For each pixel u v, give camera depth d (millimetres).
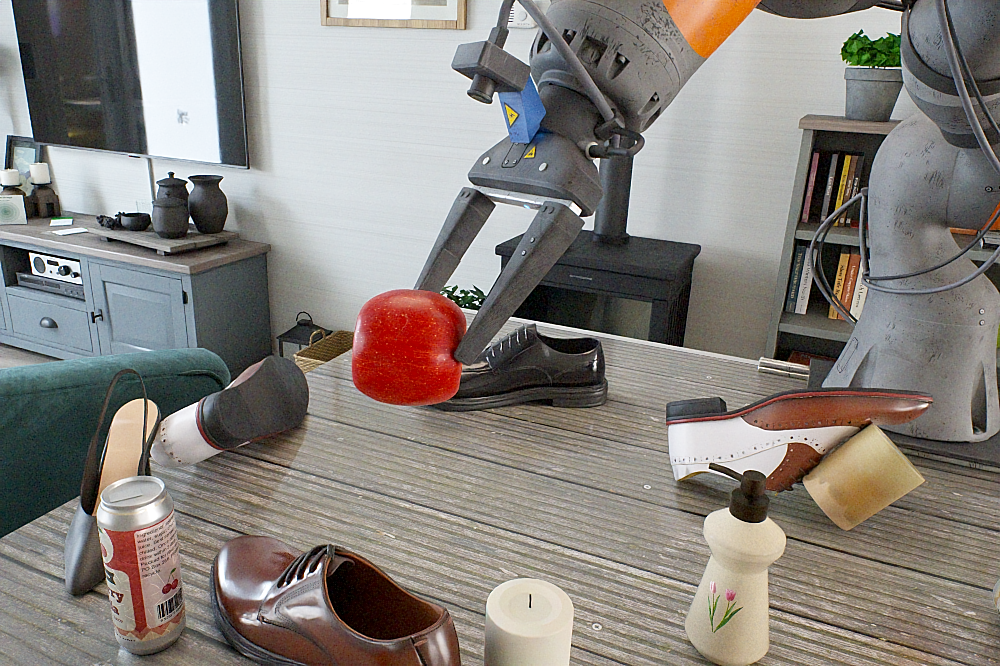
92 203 3521
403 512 865
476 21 2515
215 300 2915
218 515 844
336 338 3022
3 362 3245
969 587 781
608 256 2131
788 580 779
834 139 2161
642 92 473
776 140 2246
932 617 735
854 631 711
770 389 1252
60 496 1045
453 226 528
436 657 547
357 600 665
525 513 874
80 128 3324
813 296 2309
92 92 3232
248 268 3052
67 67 3250
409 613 620
